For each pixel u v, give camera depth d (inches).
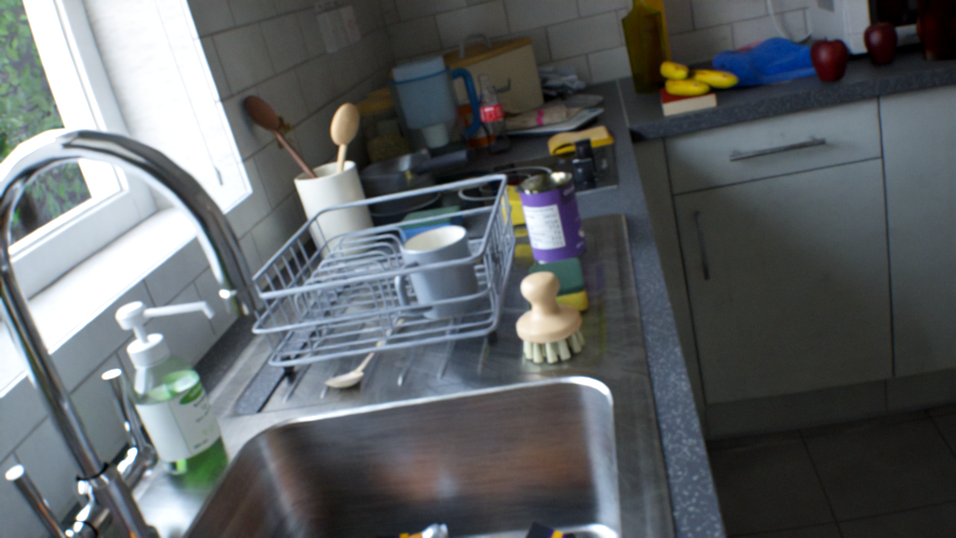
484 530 33.49
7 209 21.92
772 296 73.64
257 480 31.99
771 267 72.54
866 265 71.52
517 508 32.93
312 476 33.55
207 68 47.78
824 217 70.21
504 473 32.46
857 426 79.58
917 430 76.50
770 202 70.19
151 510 28.68
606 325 34.14
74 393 31.88
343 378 35.37
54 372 24.17
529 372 31.86
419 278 36.02
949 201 68.39
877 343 74.38
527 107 82.90
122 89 48.79
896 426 77.96
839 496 71.04
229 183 50.52
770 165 68.91
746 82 70.87
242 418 33.84
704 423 82.33
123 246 44.71
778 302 73.81
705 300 74.48
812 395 80.08
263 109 52.11
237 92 51.04
